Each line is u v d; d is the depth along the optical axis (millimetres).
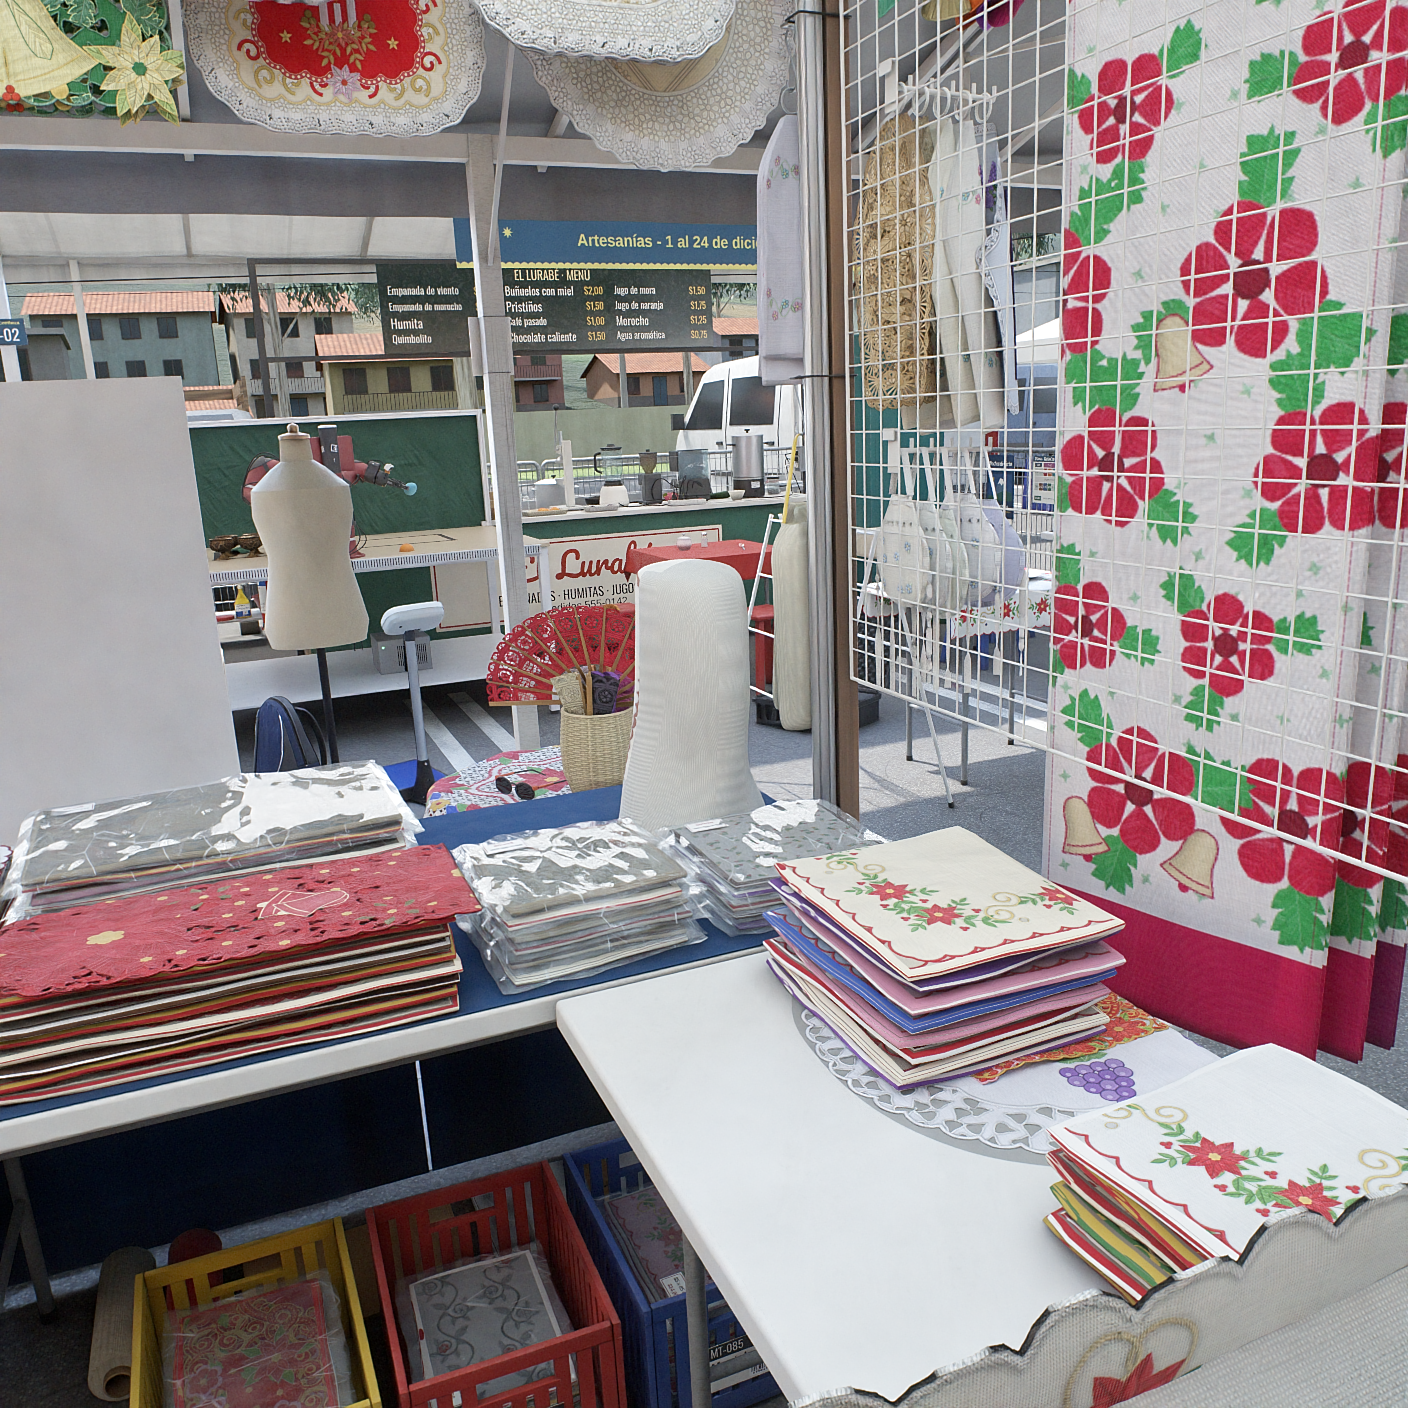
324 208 3950
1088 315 1373
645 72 1694
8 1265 1702
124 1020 1245
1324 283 1162
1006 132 4504
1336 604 1215
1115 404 1368
